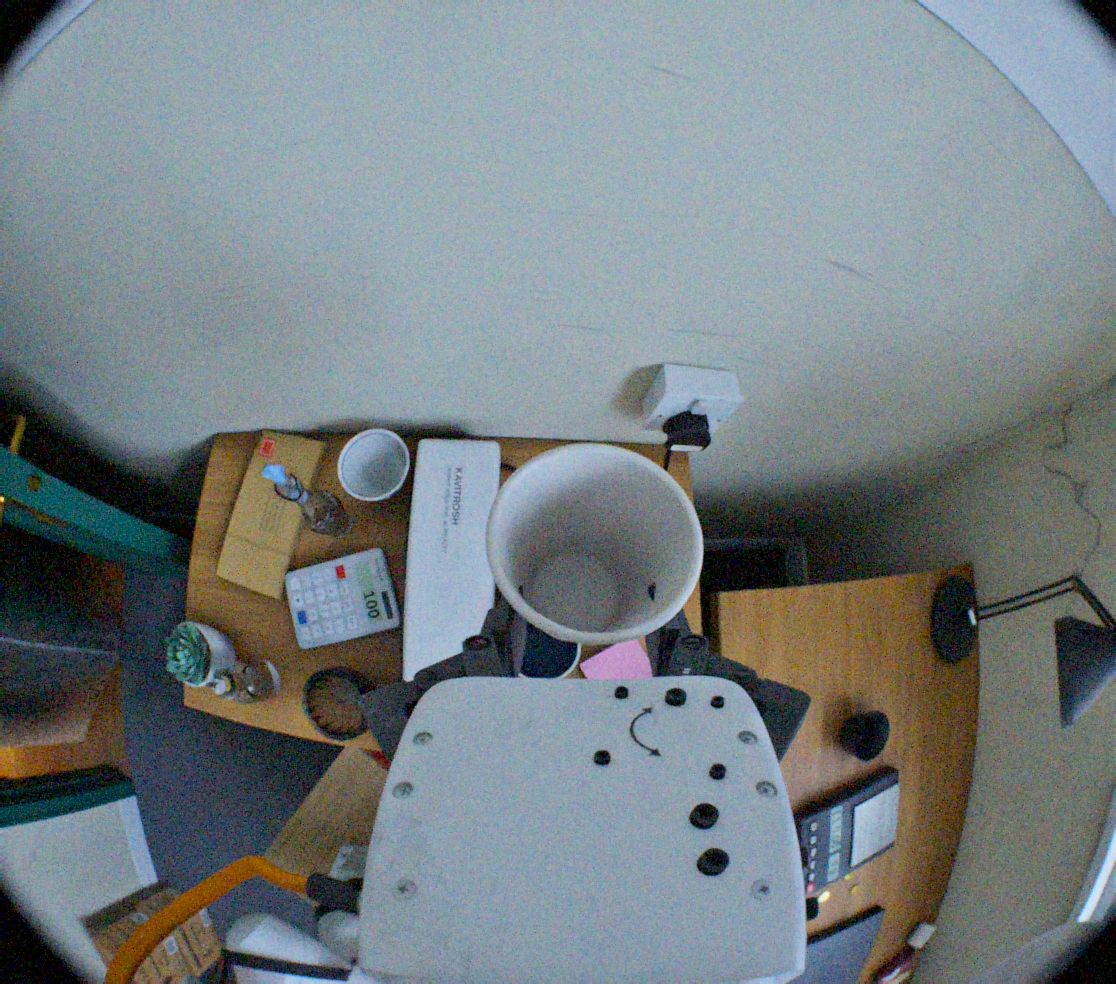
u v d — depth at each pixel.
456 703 0.112
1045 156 0.110
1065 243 0.168
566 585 0.239
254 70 0.121
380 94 0.164
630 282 0.330
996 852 0.324
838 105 0.156
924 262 0.258
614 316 0.371
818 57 0.130
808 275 0.302
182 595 1.075
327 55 0.130
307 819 0.506
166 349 0.344
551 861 0.062
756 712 0.106
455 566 0.468
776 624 0.562
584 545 0.239
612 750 0.093
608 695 0.115
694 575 0.156
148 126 0.119
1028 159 0.123
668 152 0.214
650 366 0.445
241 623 0.465
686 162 0.219
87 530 0.344
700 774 0.083
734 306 0.350
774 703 0.124
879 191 0.208
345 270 0.298
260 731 0.986
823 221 0.247
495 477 0.510
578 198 0.252
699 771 0.084
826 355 0.406
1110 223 0.113
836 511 1.015
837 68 0.133
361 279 0.310
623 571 0.230
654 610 0.163
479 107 0.183
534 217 0.267
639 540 0.208
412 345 0.402
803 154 0.198
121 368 0.353
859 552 1.037
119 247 0.198
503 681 0.124
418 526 0.478
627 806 0.075
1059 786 0.264
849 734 0.486
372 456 0.539
